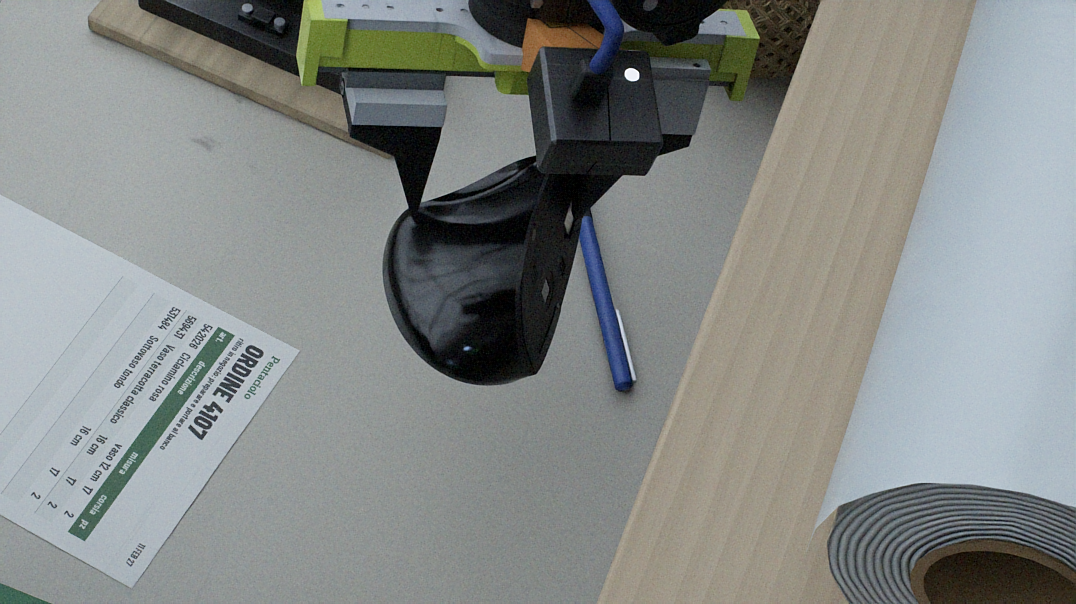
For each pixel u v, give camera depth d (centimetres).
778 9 112.7
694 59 90.6
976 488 45.2
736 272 57.2
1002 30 54.4
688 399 54.8
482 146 114.1
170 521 99.7
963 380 46.7
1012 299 47.6
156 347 104.8
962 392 46.5
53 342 104.2
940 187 52.2
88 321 105.0
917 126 60.8
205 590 98.1
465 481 102.9
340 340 106.4
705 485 53.5
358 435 103.6
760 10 112.8
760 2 112.6
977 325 47.6
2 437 100.9
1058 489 44.4
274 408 103.8
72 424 101.8
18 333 104.2
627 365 106.7
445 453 103.7
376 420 104.2
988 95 52.9
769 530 53.0
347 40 86.9
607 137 79.1
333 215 110.5
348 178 111.9
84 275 106.5
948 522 46.6
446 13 87.8
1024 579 50.2
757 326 56.3
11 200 108.4
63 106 112.2
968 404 46.2
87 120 111.9
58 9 115.8
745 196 114.5
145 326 105.3
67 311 105.2
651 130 79.7
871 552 48.5
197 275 107.4
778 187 58.9
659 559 52.2
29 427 101.4
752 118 117.5
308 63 87.1
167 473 101.1
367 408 104.5
